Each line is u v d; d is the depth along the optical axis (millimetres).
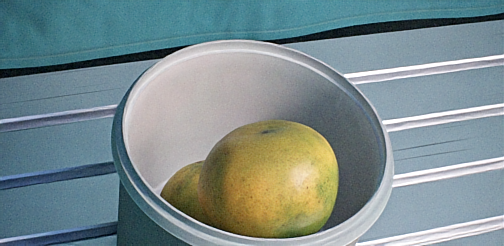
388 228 777
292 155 602
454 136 849
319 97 719
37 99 808
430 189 808
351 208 718
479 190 815
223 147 620
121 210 676
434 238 790
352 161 714
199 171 682
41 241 732
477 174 826
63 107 807
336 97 709
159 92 699
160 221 612
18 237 723
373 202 638
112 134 650
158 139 732
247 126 638
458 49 919
